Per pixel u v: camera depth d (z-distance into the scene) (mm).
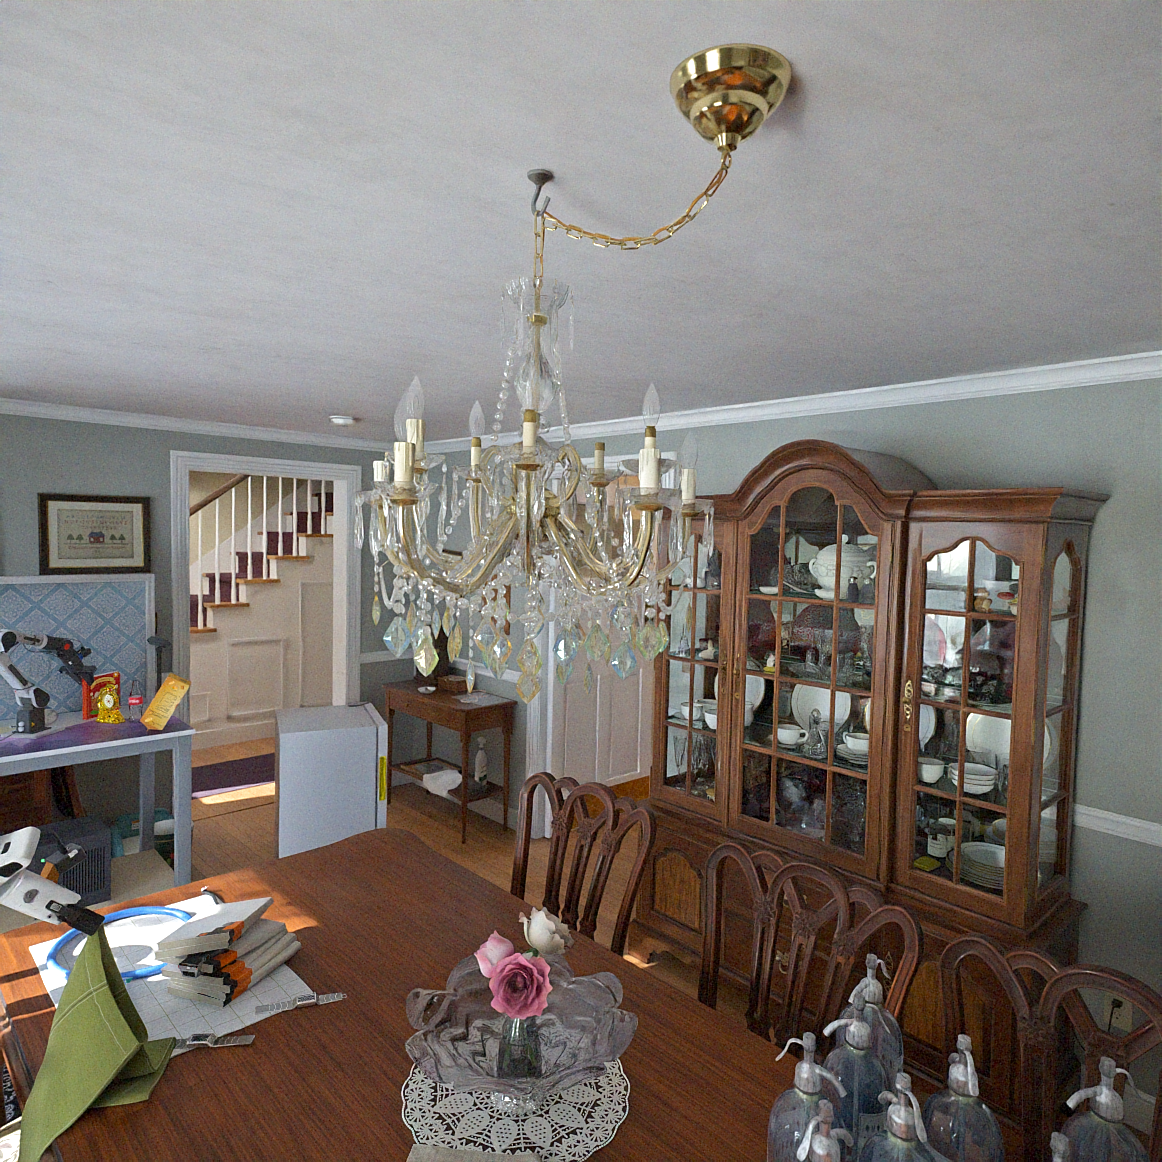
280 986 1672
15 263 1746
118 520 4112
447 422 4107
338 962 1771
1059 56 916
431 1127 1296
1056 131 1079
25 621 3354
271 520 7369
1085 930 2515
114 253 1655
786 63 924
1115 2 828
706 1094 1387
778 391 3009
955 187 1248
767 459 2718
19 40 938
